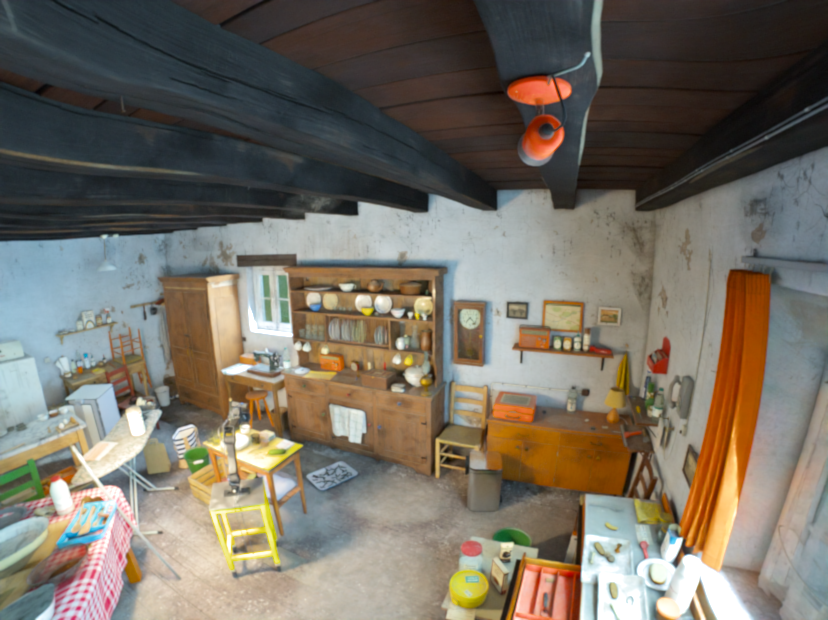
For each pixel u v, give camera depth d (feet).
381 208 12.464
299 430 13.766
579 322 10.638
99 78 1.407
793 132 2.153
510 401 10.834
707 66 2.318
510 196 10.834
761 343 3.352
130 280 15.789
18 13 1.119
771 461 3.634
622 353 10.326
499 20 1.317
